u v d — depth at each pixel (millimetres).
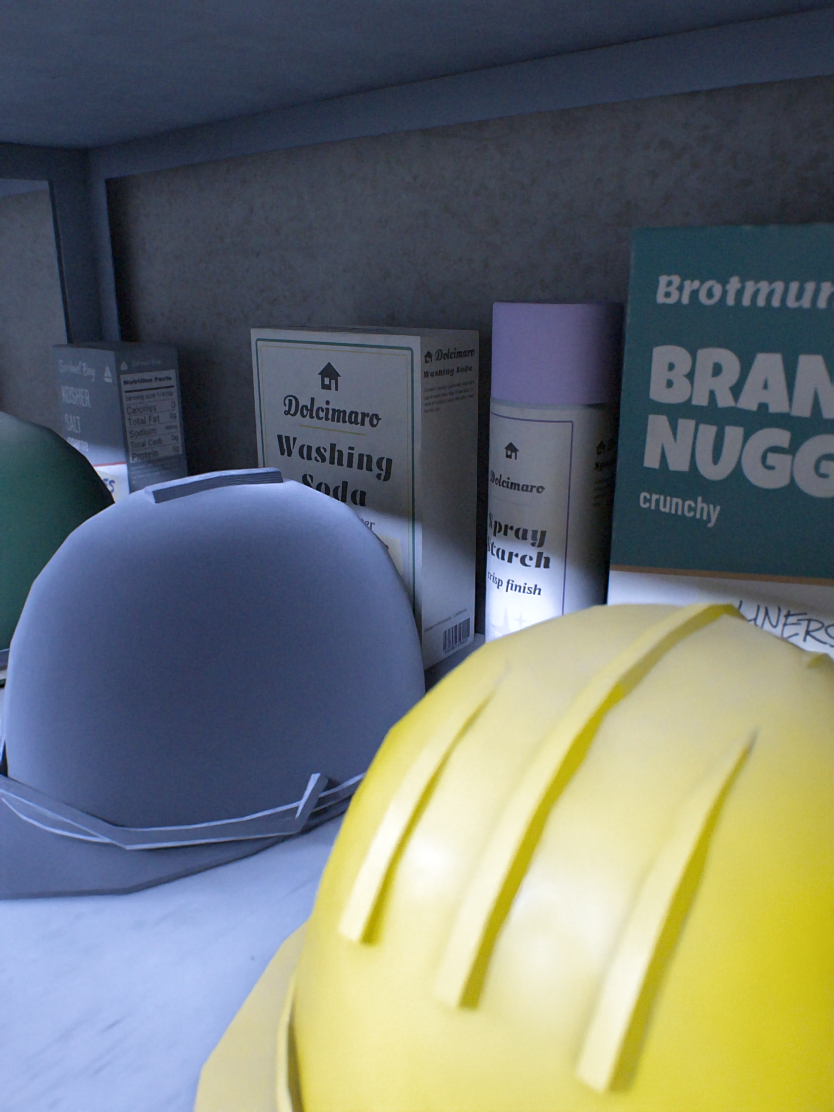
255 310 724
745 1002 179
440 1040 190
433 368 500
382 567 441
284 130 618
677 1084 176
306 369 549
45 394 1021
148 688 359
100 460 762
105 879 355
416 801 220
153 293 819
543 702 227
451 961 188
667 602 422
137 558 374
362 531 447
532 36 430
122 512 401
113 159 771
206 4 373
